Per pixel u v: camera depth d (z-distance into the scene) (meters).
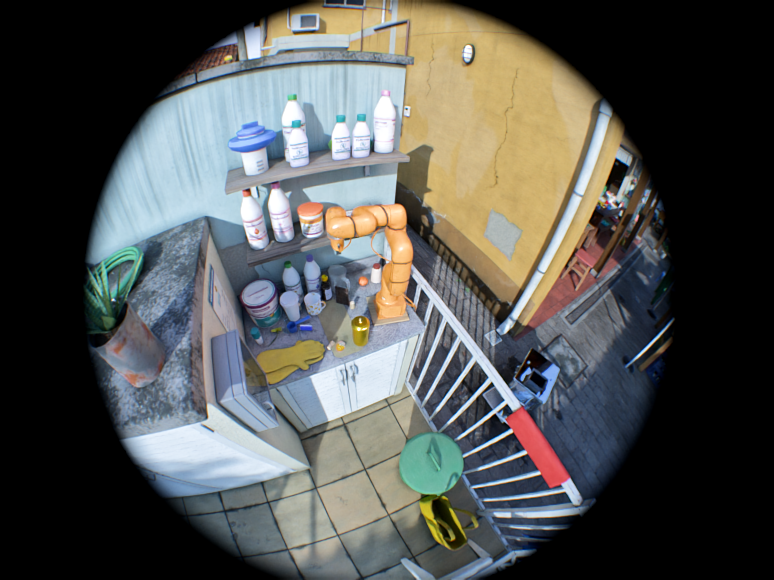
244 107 0.686
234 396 0.555
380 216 0.887
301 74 0.690
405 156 0.922
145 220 0.739
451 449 1.246
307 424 1.587
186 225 0.836
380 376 1.540
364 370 1.367
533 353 1.843
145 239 0.777
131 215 0.684
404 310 1.289
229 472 0.977
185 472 0.779
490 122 1.742
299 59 0.625
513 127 1.568
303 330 1.211
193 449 0.647
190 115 0.595
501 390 0.875
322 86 0.759
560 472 0.614
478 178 2.138
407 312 1.325
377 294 1.282
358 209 0.876
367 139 0.837
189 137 0.649
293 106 0.697
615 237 2.618
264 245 0.985
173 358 0.457
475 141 1.986
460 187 2.404
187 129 0.624
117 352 0.313
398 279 0.995
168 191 0.732
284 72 0.657
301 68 0.672
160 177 0.677
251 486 1.324
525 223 1.836
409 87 2.447
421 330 1.253
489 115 1.716
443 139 2.349
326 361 1.107
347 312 1.303
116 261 0.648
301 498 1.326
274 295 1.123
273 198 0.883
